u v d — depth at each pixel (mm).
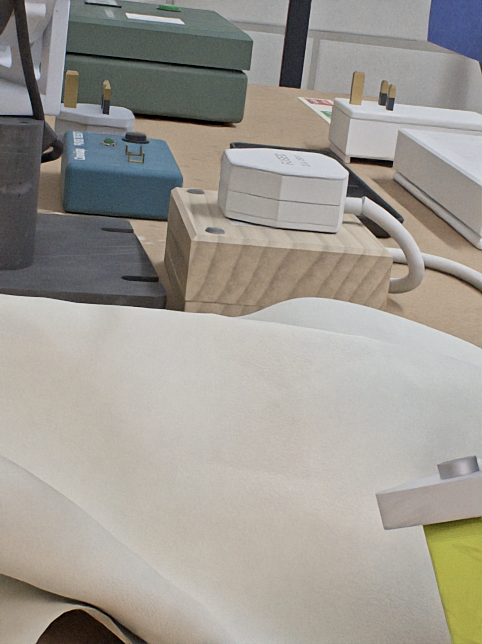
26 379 300
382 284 522
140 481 291
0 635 255
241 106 997
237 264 511
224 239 508
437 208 776
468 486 172
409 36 2012
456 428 296
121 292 511
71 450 297
